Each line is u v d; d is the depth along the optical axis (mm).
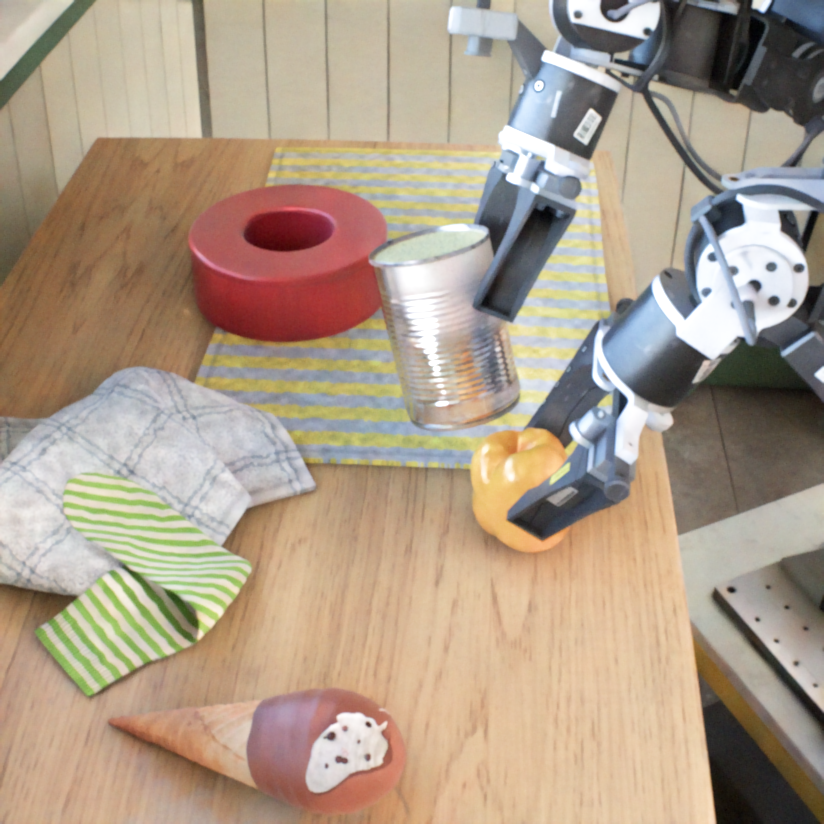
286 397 852
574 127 713
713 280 596
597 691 649
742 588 1125
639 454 812
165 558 708
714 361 634
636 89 744
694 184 1980
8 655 661
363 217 947
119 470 748
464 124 1943
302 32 1864
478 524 756
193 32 1853
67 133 1297
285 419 832
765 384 2201
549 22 1832
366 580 716
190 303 957
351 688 650
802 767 982
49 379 874
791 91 824
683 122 1915
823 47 835
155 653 663
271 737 560
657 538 746
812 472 2016
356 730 556
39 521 700
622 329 647
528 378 874
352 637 680
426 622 690
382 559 730
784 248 582
